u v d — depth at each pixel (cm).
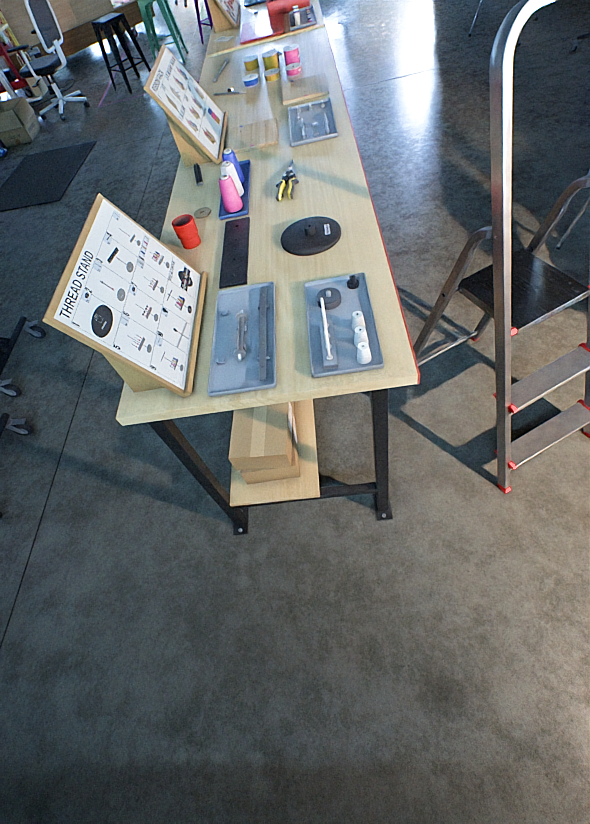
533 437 153.2
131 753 134.7
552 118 294.4
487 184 266.4
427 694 128.5
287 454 140.3
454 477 164.7
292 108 176.2
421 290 224.9
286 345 101.2
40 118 513.4
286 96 183.1
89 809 128.9
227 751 130.2
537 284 129.6
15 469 209.8
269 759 127.1
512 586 140.1
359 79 396.1
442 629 137.2
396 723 126.1
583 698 121.2
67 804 130.7
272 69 200.9
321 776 122.7
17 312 287.5
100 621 159.8
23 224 361.1
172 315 104.4
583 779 112.3
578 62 332.0
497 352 126.0
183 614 155.5
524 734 119.3
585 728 117.7
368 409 189.7
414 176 287.2
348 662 137.1
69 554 178.0
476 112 319.5
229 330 107.4
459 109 327.2
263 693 136.8
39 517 191.2
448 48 395.9
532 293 128.0
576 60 334.4
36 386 241.4
